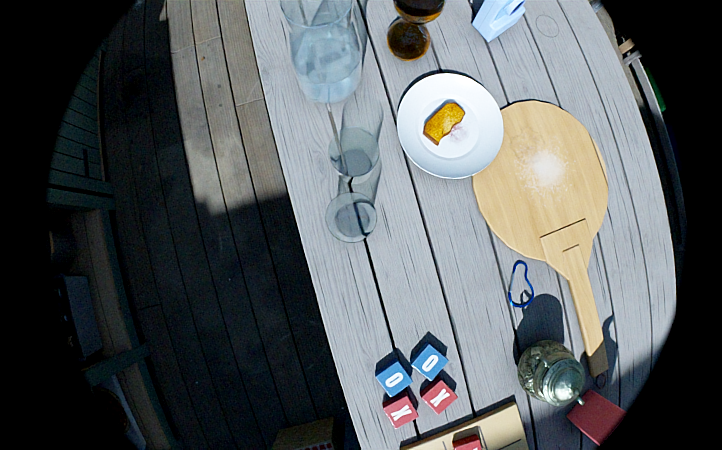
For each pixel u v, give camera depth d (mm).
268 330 1218
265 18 520
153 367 1201
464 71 526
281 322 1222
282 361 1214
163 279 1214
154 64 1253
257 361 1211
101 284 1086
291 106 514
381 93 519
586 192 515
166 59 1256
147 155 1234
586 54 537
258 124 1255
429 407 498
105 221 1131
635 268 520
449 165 504
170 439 1097
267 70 515
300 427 1180
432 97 512
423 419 497
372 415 494
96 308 1081
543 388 416
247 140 1250
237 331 1214
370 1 527
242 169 1244
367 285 504
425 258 509
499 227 507
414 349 502
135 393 1070
